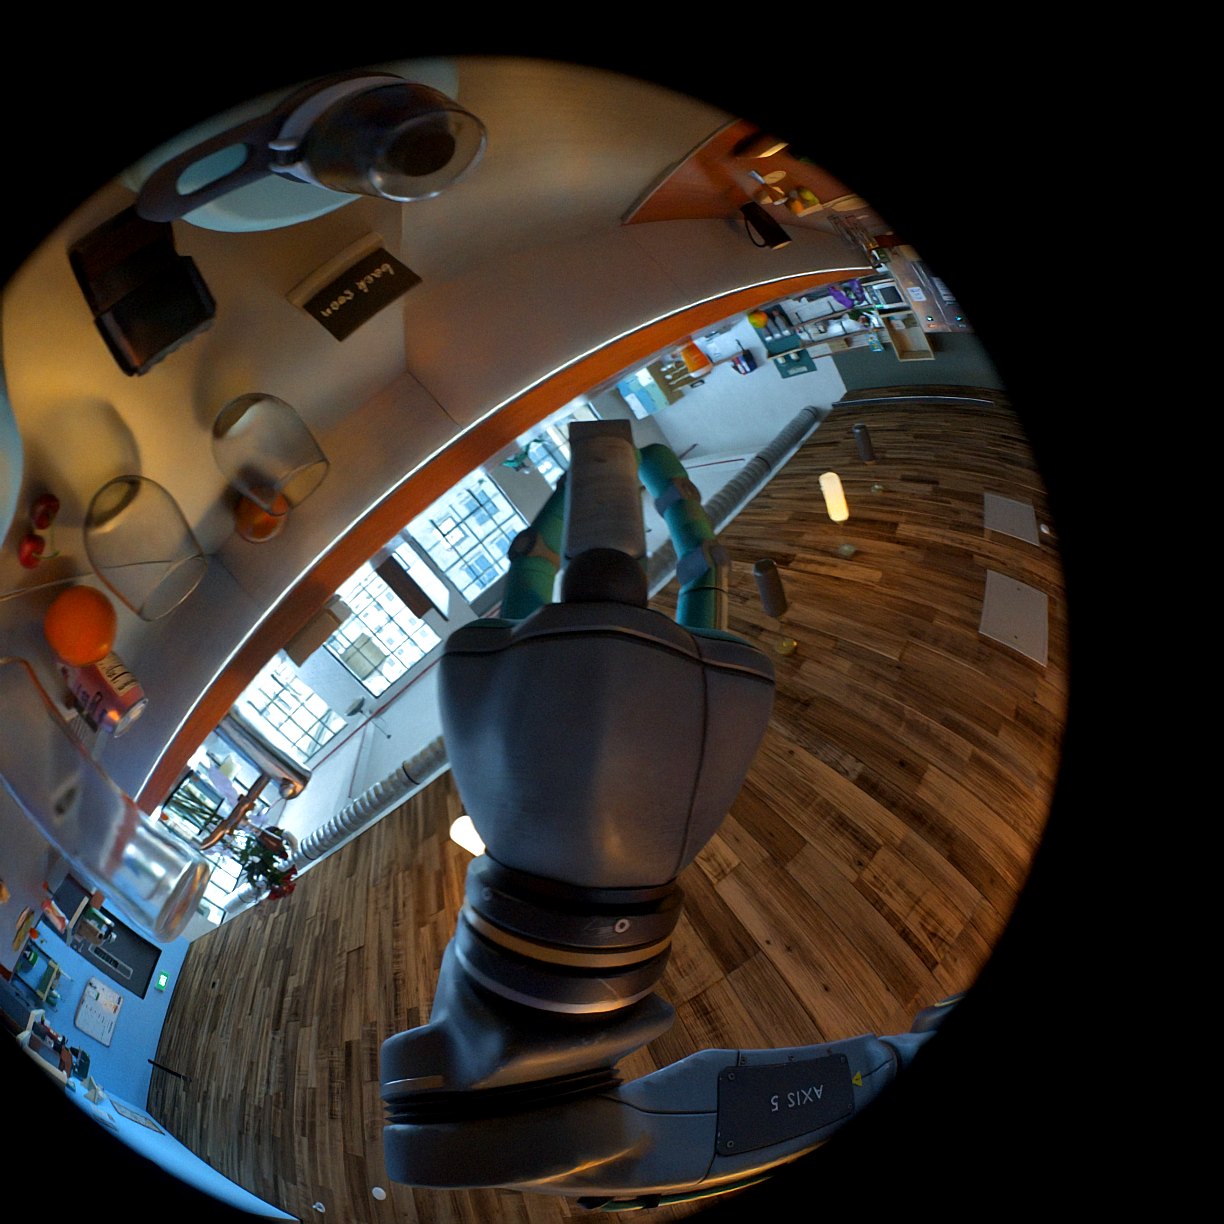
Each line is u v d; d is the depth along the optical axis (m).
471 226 0.236
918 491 0.897
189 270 0.055
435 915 1.644
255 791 0.592
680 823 0.058
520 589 0.130
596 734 0.055
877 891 0.427
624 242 0.340
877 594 1.013
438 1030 0.066
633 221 0.306
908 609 0.814
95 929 1.431
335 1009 1.354
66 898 1.102
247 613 0.479
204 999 1.930
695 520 0.119
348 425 0.422
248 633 0.488
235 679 0.485
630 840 0.056
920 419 0.904
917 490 0.907
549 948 0.055
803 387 2.798
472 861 0.087
